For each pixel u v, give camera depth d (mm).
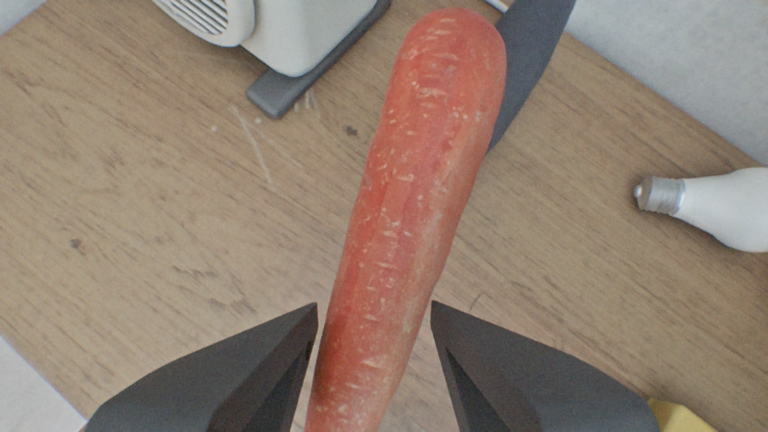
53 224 289
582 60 355
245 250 293
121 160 305
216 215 298
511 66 252
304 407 268
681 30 318
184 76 327
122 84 322
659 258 311
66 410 866
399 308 119
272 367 96
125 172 303
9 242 284
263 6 240
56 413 838
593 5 347
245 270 289
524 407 72
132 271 284
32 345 267
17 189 294
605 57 358
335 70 337
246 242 295
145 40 334
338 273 130
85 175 300
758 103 322
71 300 276
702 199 287
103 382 264
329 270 293
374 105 330
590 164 328
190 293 283
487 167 322
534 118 336
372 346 117
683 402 284
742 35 293
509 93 249
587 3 349
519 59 253
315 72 321
